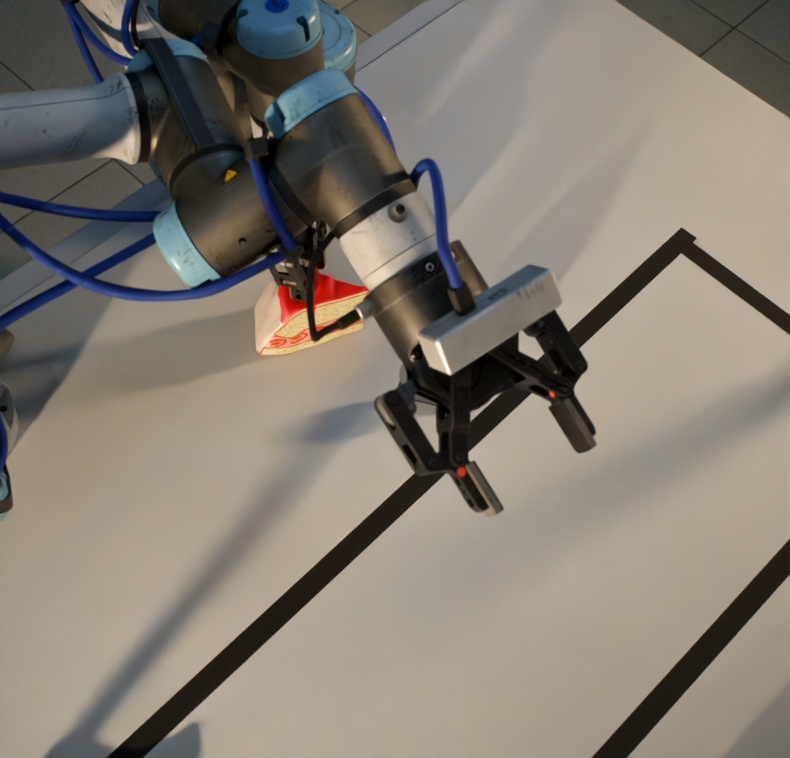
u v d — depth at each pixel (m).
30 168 2.341
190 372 1.196
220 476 1.140
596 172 1.373
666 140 1.406
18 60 2.484
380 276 0.806
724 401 1.226
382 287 0.801
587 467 1.175
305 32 0.934
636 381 1.230
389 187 0.802
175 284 1.250
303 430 1.172
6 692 1.021
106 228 1.284
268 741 1.016
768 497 1.172
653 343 1.256
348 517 1.128
